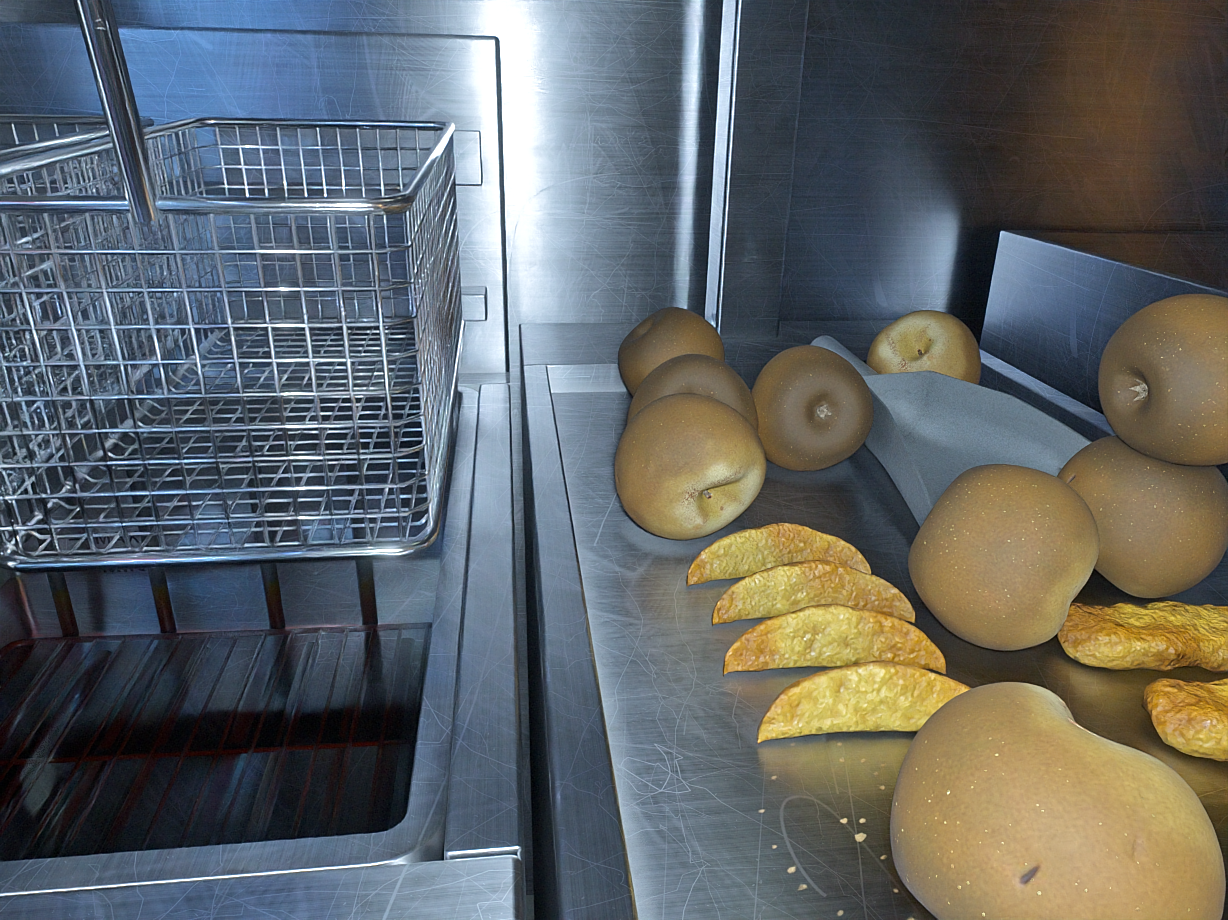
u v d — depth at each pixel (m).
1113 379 0.419
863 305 0.890
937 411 0.622
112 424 0.619
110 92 0.252
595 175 0.807
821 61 0.794
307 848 0.251
